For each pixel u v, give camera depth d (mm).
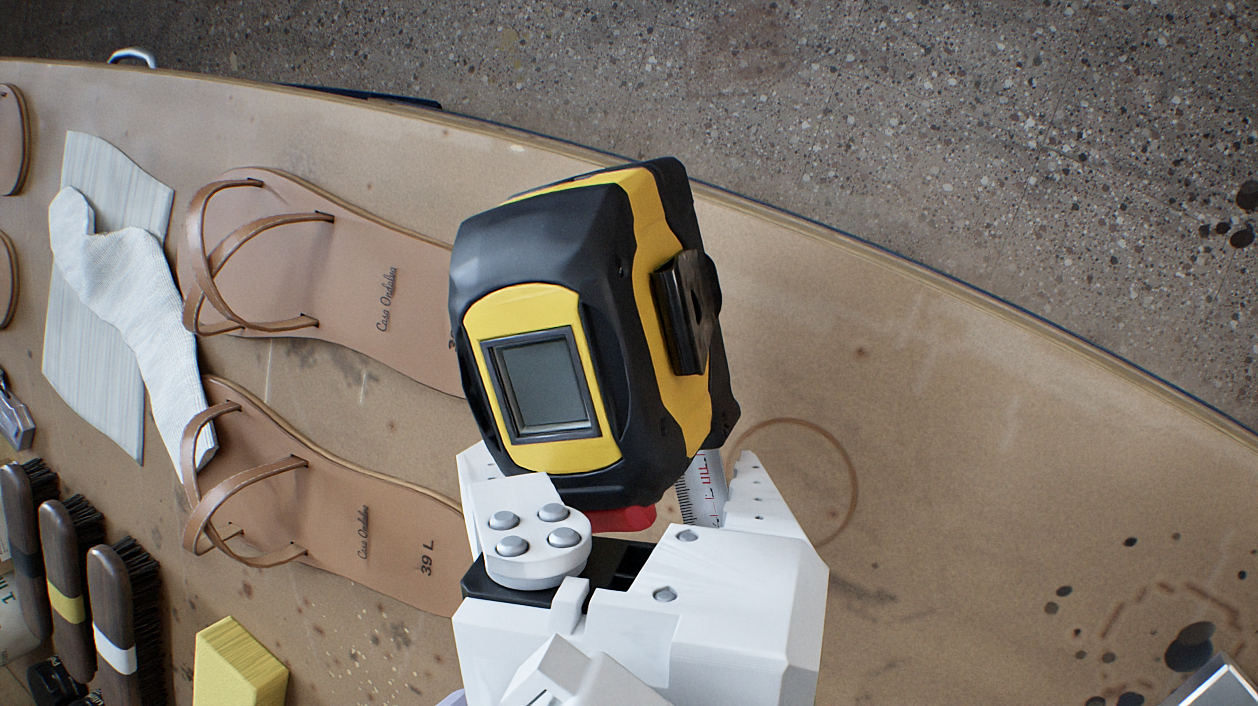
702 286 201
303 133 338
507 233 163
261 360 398
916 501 292
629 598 145
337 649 452
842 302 277
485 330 170
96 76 384
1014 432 269
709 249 288
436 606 394
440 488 377
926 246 1058
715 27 1045
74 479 533
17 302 501
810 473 305
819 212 1099
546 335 166
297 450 398
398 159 324
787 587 148
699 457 239
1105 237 953
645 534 342
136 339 426
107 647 509
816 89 1031
